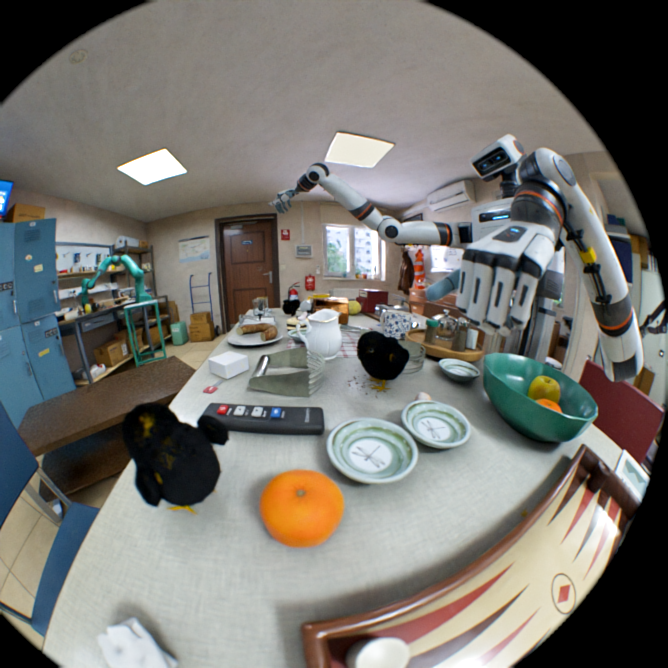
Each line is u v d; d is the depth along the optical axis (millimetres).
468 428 190
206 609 68
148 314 3467
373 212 559
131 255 2752
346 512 148
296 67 443
